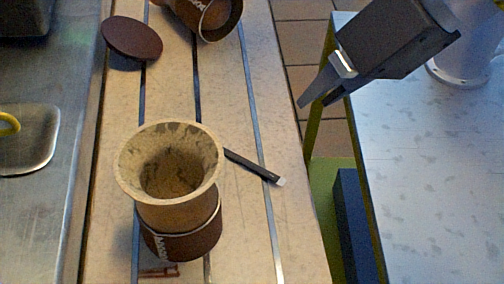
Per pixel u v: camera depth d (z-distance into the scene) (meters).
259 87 0.678
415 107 0.838
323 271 0.503
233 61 0.711
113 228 0.523
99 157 0.584
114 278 0.487
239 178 0.574
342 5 2.275
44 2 0.594
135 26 0.706
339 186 1.231
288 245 0.520
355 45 0.427
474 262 0.651
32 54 0.607
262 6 0.805
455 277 0.635
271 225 0.532
